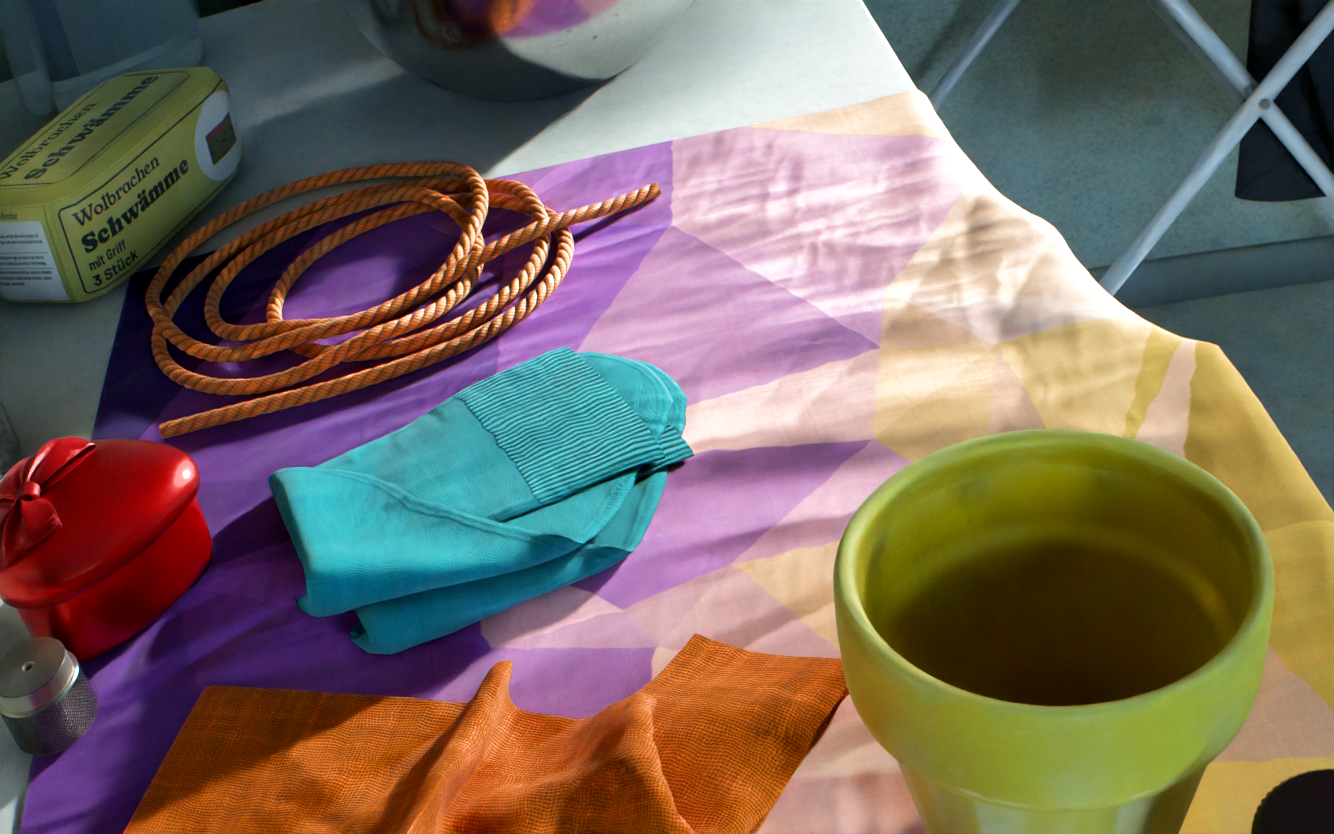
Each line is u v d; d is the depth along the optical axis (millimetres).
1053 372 617
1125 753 381
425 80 826
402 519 552
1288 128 1403
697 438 598
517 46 726
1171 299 2177
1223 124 2011
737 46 827
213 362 653
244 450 610
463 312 664
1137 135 1993
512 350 642
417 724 508
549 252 691
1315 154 1434
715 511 571
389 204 731
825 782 490
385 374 629
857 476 581
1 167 678
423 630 524
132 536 516
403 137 781
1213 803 482
